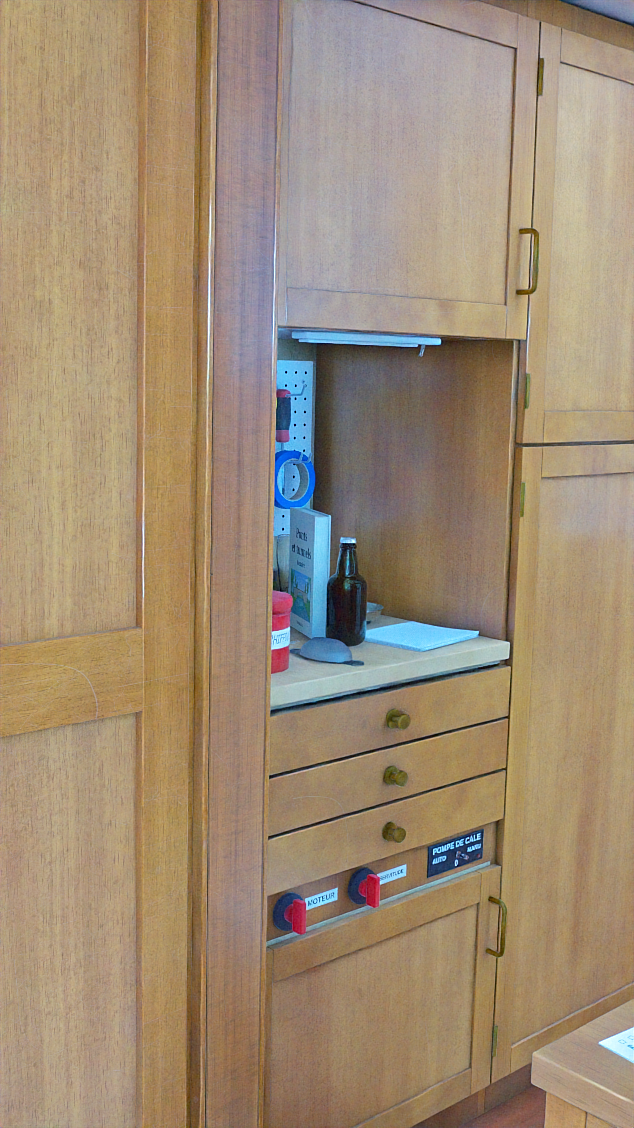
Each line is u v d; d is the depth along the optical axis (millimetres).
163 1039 1761
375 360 2446
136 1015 1742
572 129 2211
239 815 1818
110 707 1633
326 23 1814
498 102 2076
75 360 1553
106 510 1610
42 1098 1656
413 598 2425
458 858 2268
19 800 1577
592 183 2267
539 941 2450
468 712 2209
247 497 1754
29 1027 1629
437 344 2132
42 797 1599
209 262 1663
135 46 1552
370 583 2507
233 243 1684
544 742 2378
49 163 1495
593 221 2282
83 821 1645
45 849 1612
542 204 2172
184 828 1739
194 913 1807
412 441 2393
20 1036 1621
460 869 2282
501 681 2260
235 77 1652
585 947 2561
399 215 1958
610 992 2647
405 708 2099
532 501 2254
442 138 1999
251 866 1846
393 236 1955
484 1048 2366
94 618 1618
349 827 2046
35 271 1501
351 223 1894
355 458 2509
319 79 1818
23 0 1446
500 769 2305
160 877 1721
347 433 2520
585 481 2362
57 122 1495
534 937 2438
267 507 1781
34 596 1556
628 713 2556
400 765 2109
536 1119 2408
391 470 2440
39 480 1540
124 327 1593
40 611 1564
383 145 1917
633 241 2370
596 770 2506
